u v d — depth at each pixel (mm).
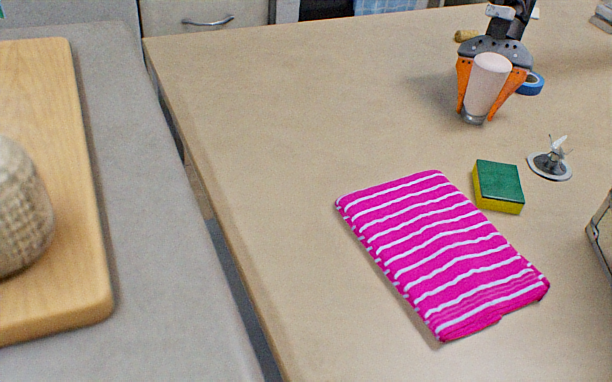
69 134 453
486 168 752
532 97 954
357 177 747
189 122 802
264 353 1085
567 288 635
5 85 496
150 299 367
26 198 320
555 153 784
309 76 933
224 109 835
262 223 665
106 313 348
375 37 1067
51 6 1353
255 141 784
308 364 530
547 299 620
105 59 588
